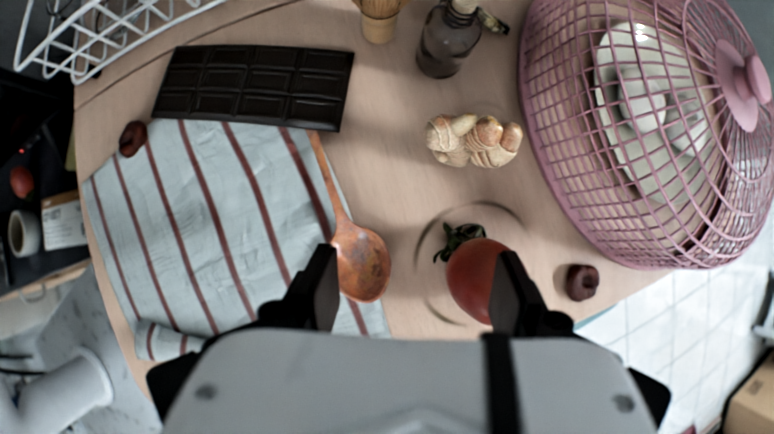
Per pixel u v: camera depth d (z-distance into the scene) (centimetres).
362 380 6.0
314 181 26.9
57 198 41.4
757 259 114.0
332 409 5.3
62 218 41.7
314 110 25.2
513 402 5.2
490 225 28.0
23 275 41.3
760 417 81.0
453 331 28.3
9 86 20.8
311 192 26.9
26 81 24.0
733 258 19.1
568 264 28.7
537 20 24.8
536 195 28.1
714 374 115.0
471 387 5.8
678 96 26.3
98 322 41.8
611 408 5.0
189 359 8.6
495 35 27.3
